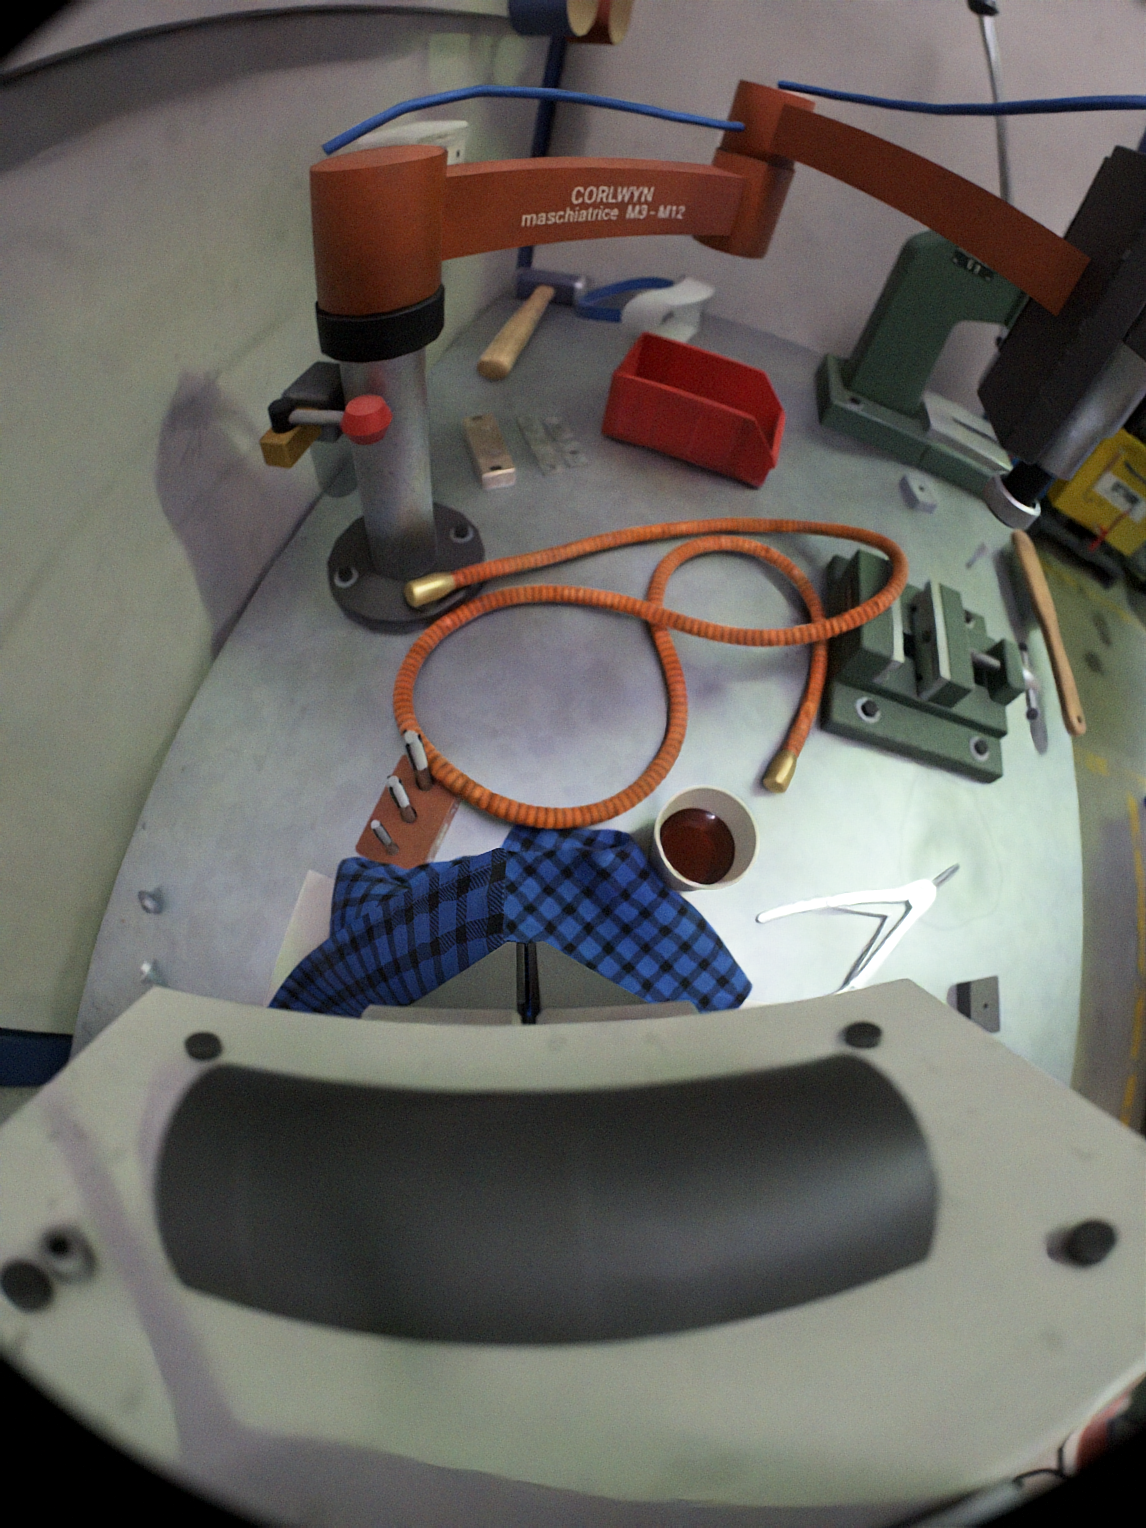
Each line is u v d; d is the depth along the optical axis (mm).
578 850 334
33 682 202
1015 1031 336
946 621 420
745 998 321
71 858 249
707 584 471
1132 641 2077
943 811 413
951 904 378
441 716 382
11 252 83
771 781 385
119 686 280
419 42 218
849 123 429
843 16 282
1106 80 188
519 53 339
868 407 600
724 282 698
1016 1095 54
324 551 426
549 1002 111
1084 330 162
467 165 200
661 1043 79
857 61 339
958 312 471
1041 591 516
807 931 355
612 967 324
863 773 416
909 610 464
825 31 311
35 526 177
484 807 329
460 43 257
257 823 326
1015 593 558
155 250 168
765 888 365
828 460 591
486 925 155
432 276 223
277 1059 64
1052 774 452
